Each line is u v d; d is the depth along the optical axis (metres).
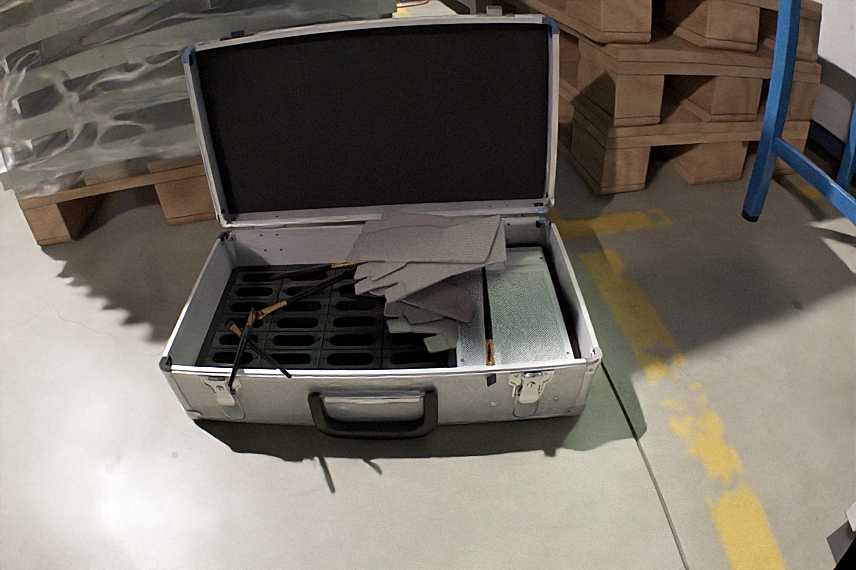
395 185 0.686
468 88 0.610
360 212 0.694
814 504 0.325
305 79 0.618
